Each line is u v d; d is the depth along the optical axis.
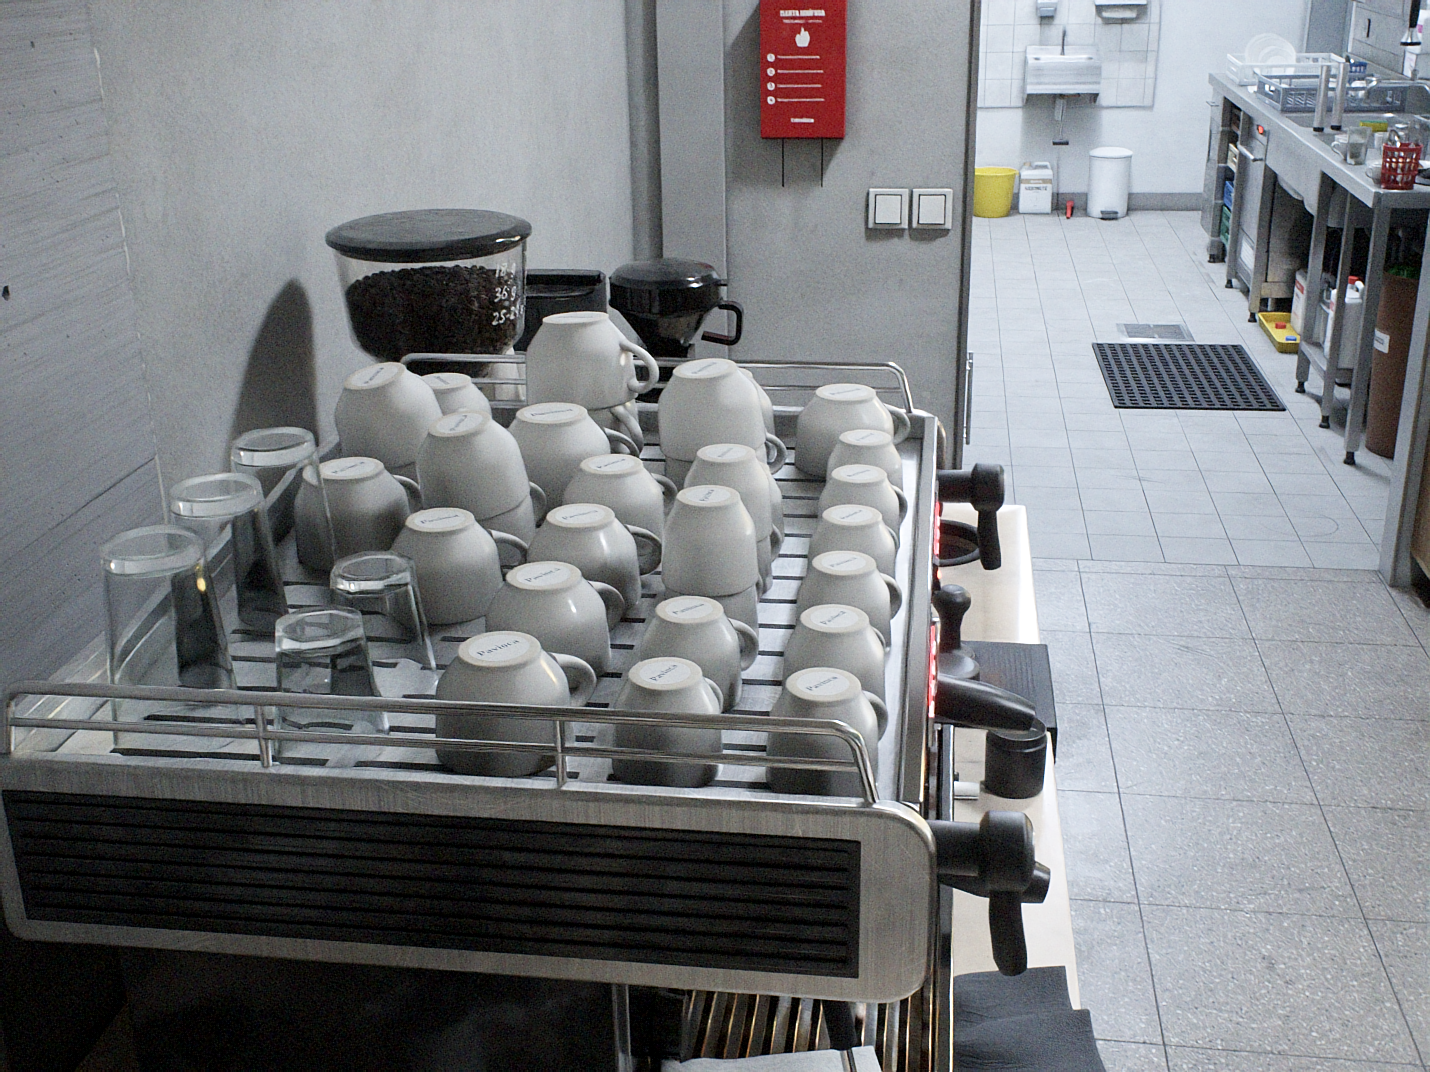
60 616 1.215
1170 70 9.225
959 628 1.856
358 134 1.830
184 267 1.423
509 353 1.938
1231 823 3.263
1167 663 3.942
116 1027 1.301
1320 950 2.870
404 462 1.262
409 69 1.994
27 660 1.173
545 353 1.349
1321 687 3.809
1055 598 4.317
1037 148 9.484
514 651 0.896
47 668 1.200
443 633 1.063
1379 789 3.376
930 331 3.440
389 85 1.925
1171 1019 2.701
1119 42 9.201
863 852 0.814
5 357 1.131
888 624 1.020
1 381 1.127
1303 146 5.928
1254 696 3.773
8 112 1.125
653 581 1.138
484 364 1.654
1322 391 6.039
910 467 1.354
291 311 1.659
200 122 1.444
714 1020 1.191
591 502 1.170
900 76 3.259
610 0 3.143
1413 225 5.837
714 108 3.314
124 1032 1.295
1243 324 6.987
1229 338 6.775
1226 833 3.229
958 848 0.855
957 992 1.279
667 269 2.172
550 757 0.895
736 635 0.962
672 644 0.939
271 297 1.608
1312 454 5.372
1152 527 4.785
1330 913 2.972
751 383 1.272
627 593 1.090
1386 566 4.380
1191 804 3.333
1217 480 5.154
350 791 0.844
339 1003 0.931
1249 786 3.396
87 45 1.223
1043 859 1.500
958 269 3.383
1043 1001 1.298
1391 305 5.168
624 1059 0.936
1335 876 3.083
